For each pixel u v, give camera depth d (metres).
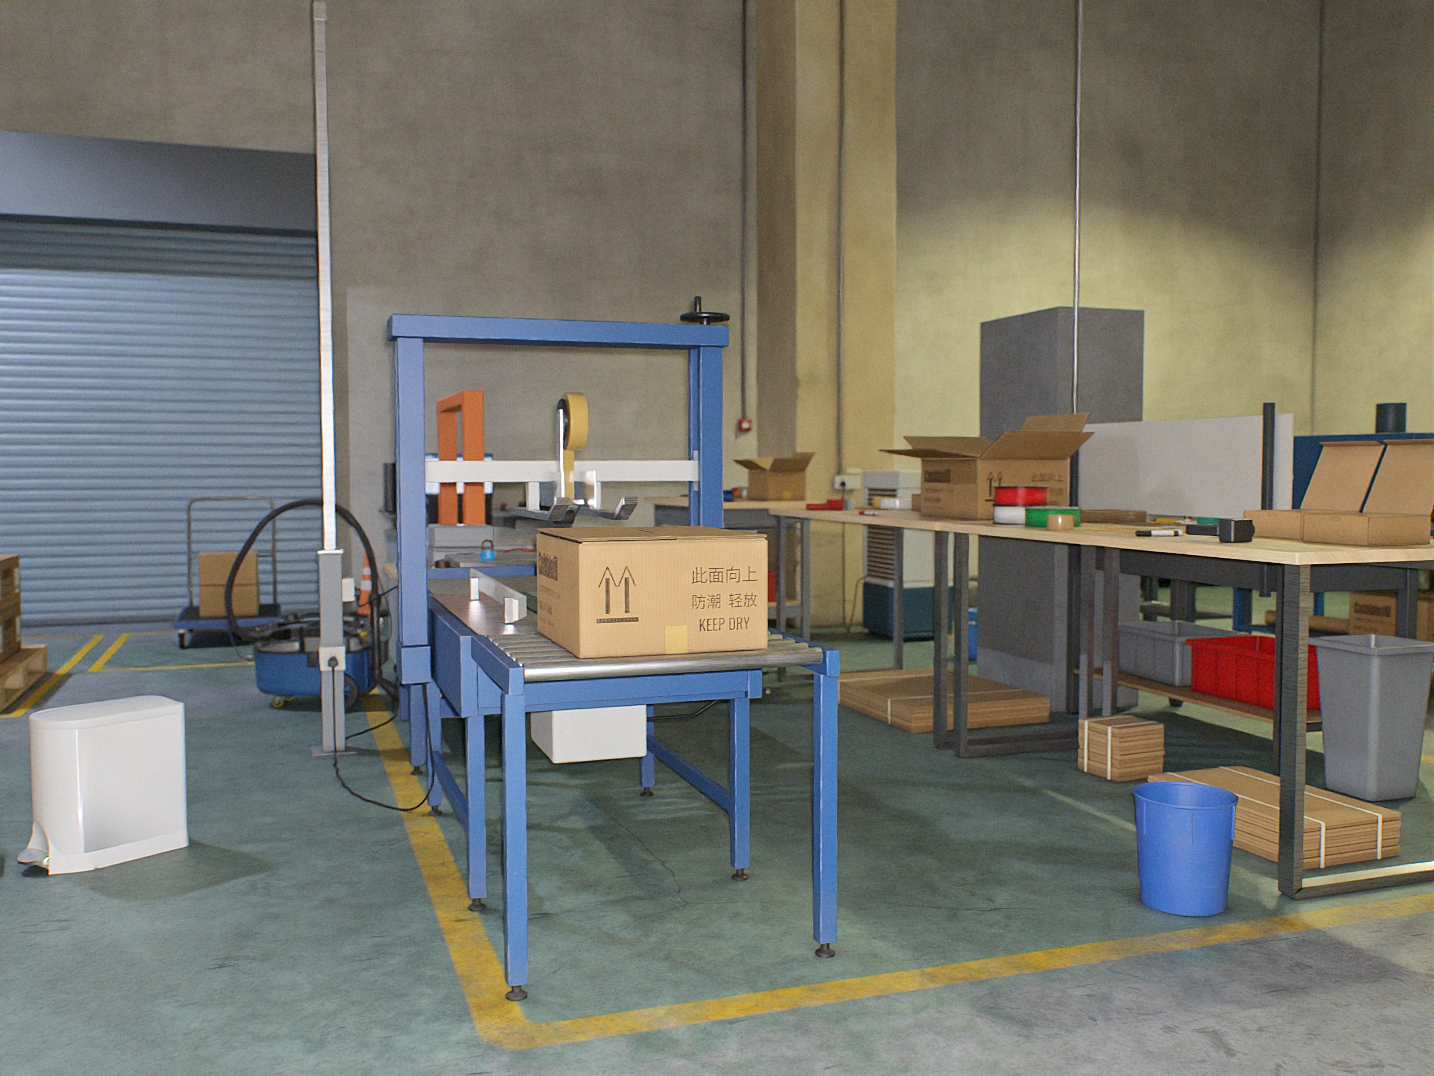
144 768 3.456
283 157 8.577
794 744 4.843
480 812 3.026
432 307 9.357
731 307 10.112
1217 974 2.646
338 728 4.721
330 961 2.728
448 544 5.124
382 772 4.415
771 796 4.081
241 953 2.774
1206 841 2.961
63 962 2.726
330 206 9.089
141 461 8.712
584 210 9.688
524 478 3.555
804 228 8.180
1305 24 11.797
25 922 2.967
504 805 2.517
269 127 8.930
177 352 8.775
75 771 3.322
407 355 3.402
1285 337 11.908
